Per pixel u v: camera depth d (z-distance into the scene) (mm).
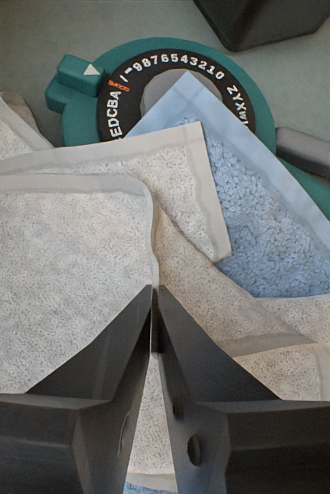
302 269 183
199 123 144
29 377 146
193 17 223
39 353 153
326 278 184
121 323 99
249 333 146
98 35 212
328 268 181
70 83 169
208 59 174
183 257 152
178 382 84
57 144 201
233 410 53
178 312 106
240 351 138
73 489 50
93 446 59
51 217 172
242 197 158
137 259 170
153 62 170
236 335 144
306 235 175
